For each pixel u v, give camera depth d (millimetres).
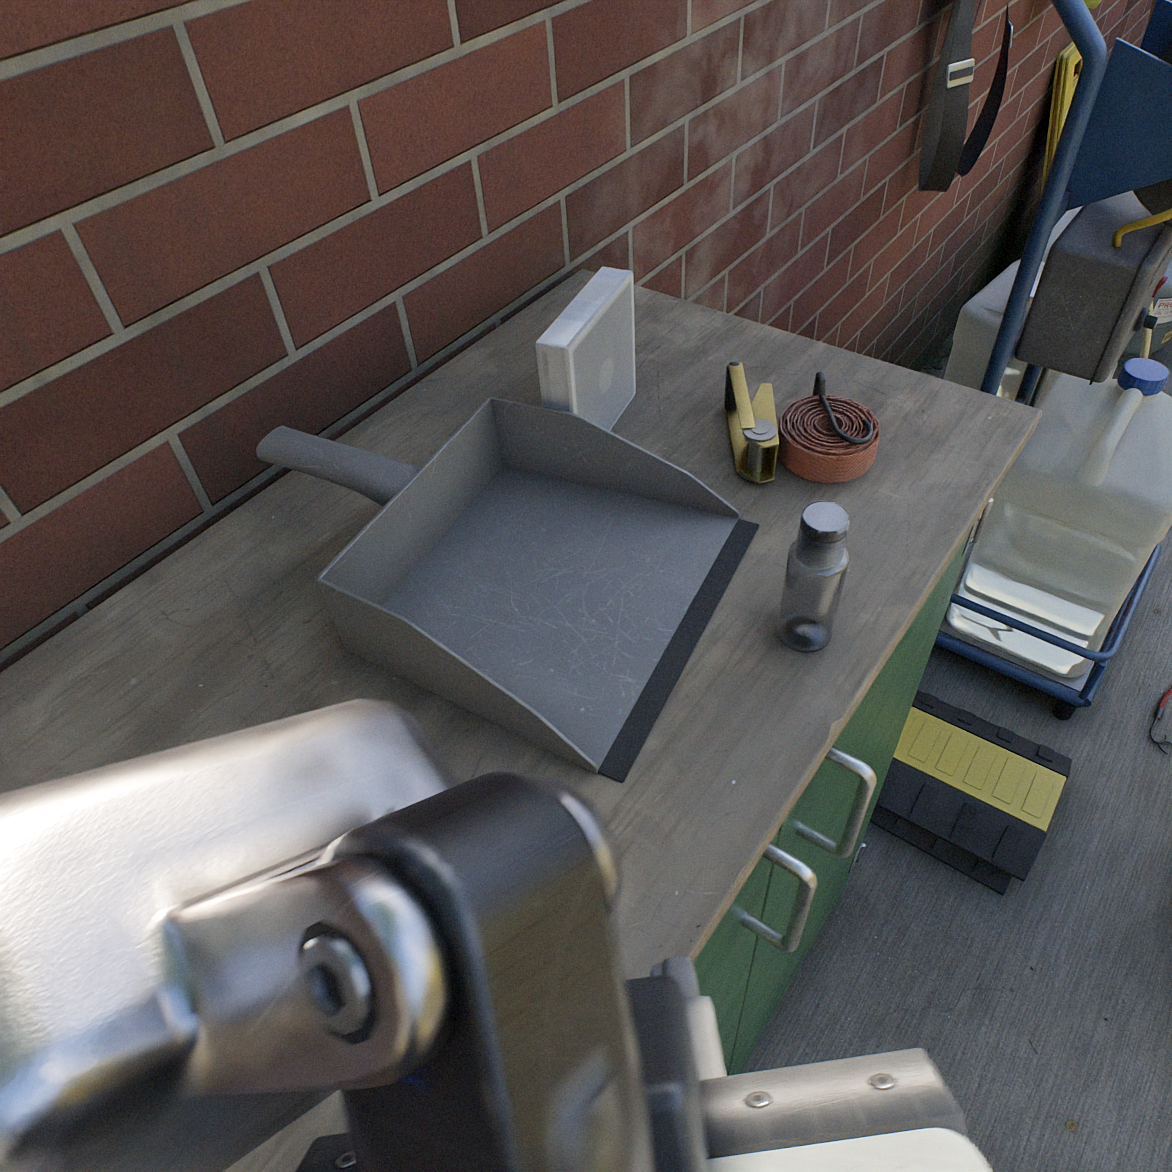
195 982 82
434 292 763
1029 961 1274
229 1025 80
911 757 1412
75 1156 76
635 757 497
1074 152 1014
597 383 656
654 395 739
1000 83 1548
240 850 96
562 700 526
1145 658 1630
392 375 763
